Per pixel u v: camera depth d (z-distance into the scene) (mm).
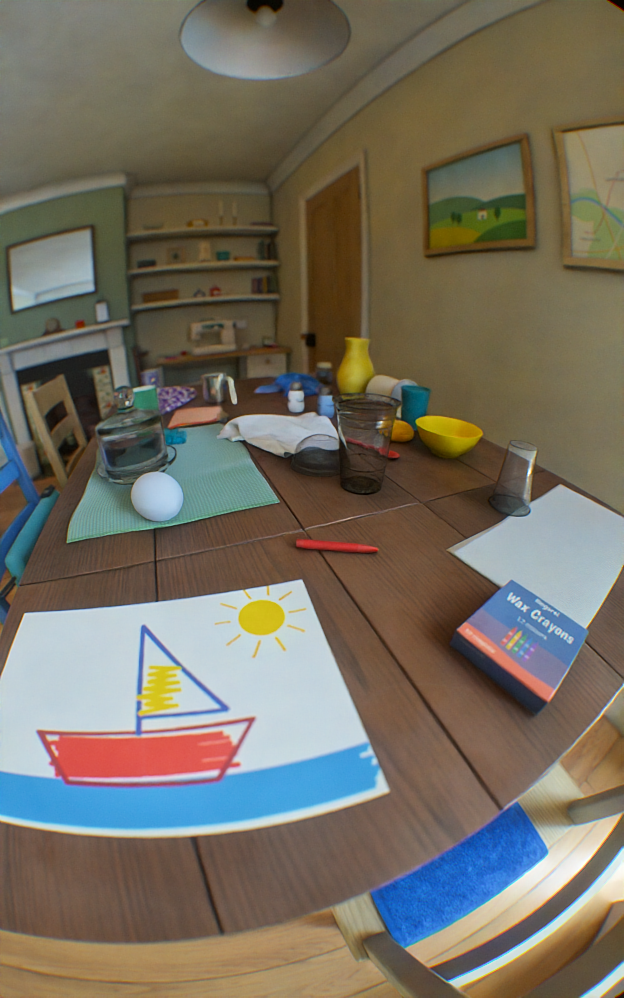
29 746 162
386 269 1432
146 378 1184
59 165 1285
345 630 278
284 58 375
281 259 2642
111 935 64
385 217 1291
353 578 335
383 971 103
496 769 154
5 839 96
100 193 1763
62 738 175
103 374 2529
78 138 1057
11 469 676
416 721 198
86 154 1274
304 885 107
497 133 569
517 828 256
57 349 2252
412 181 1032
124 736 186
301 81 879
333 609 300
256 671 243
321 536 400
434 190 944
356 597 312
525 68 295
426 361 1375
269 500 470
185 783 162
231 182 2249
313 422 715
